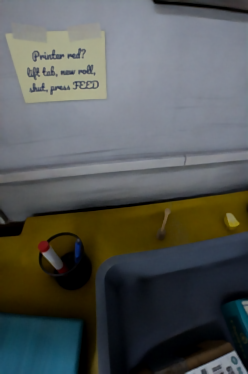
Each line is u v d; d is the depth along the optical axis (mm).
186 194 513
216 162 438
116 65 257
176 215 450
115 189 452
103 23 216
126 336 250
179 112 328
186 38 241
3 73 237
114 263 283
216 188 517
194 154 401
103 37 227
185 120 342
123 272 298
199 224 425
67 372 185
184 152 400
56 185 413
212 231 407
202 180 480
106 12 208
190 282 314
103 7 204
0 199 417
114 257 292
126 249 378
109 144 357
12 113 281
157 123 339
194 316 268
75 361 195
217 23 230
